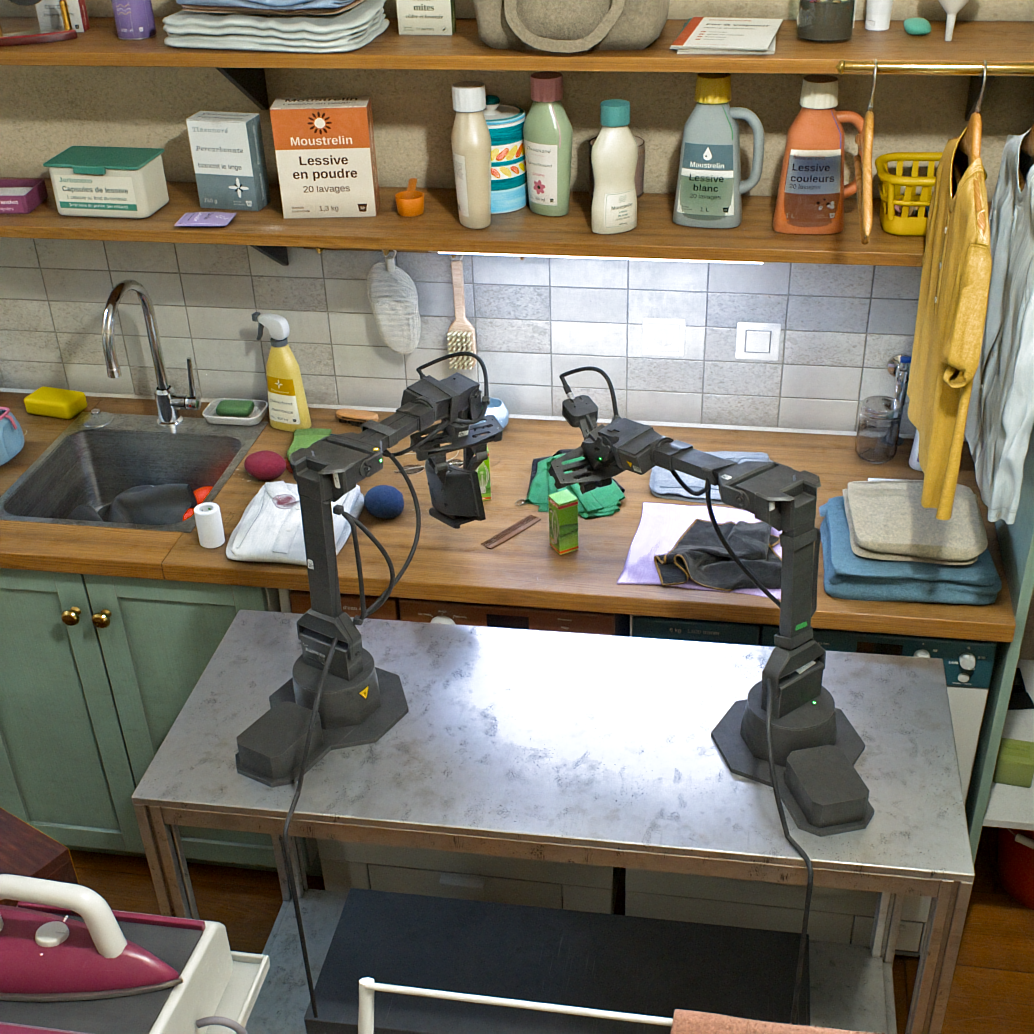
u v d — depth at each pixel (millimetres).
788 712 2008
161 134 2694
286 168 2481
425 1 2338
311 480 1947
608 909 2830
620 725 2121
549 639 2313
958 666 2342
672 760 2050
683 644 2290
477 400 2218
